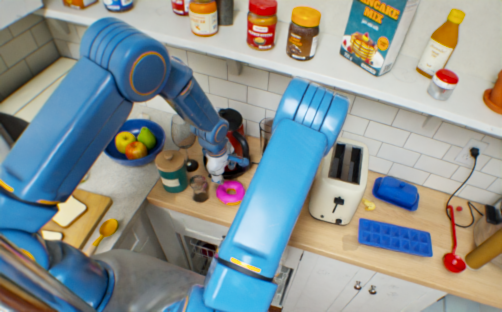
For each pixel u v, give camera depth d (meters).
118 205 1.046
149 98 0.462
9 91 1.055
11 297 0.248
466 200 1.281
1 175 0.379
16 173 0.385
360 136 1.180
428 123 1.024
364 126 1.139
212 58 1.075
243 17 0.906
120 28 0.401
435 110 0.772
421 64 0.835
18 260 0.245
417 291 1.150
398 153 1.195
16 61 1.044
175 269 0.628
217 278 0.363
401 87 0.798
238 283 0.366
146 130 1.120
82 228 0.956
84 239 0.938
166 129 1.279
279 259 0.387
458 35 0.750
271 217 0.389
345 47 0.821
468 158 1.118
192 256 1.490
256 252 0.379
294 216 0.395
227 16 0.841
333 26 0.898
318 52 0.842
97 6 0.848
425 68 0.832
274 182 0.397
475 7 0.761
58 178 0.409
